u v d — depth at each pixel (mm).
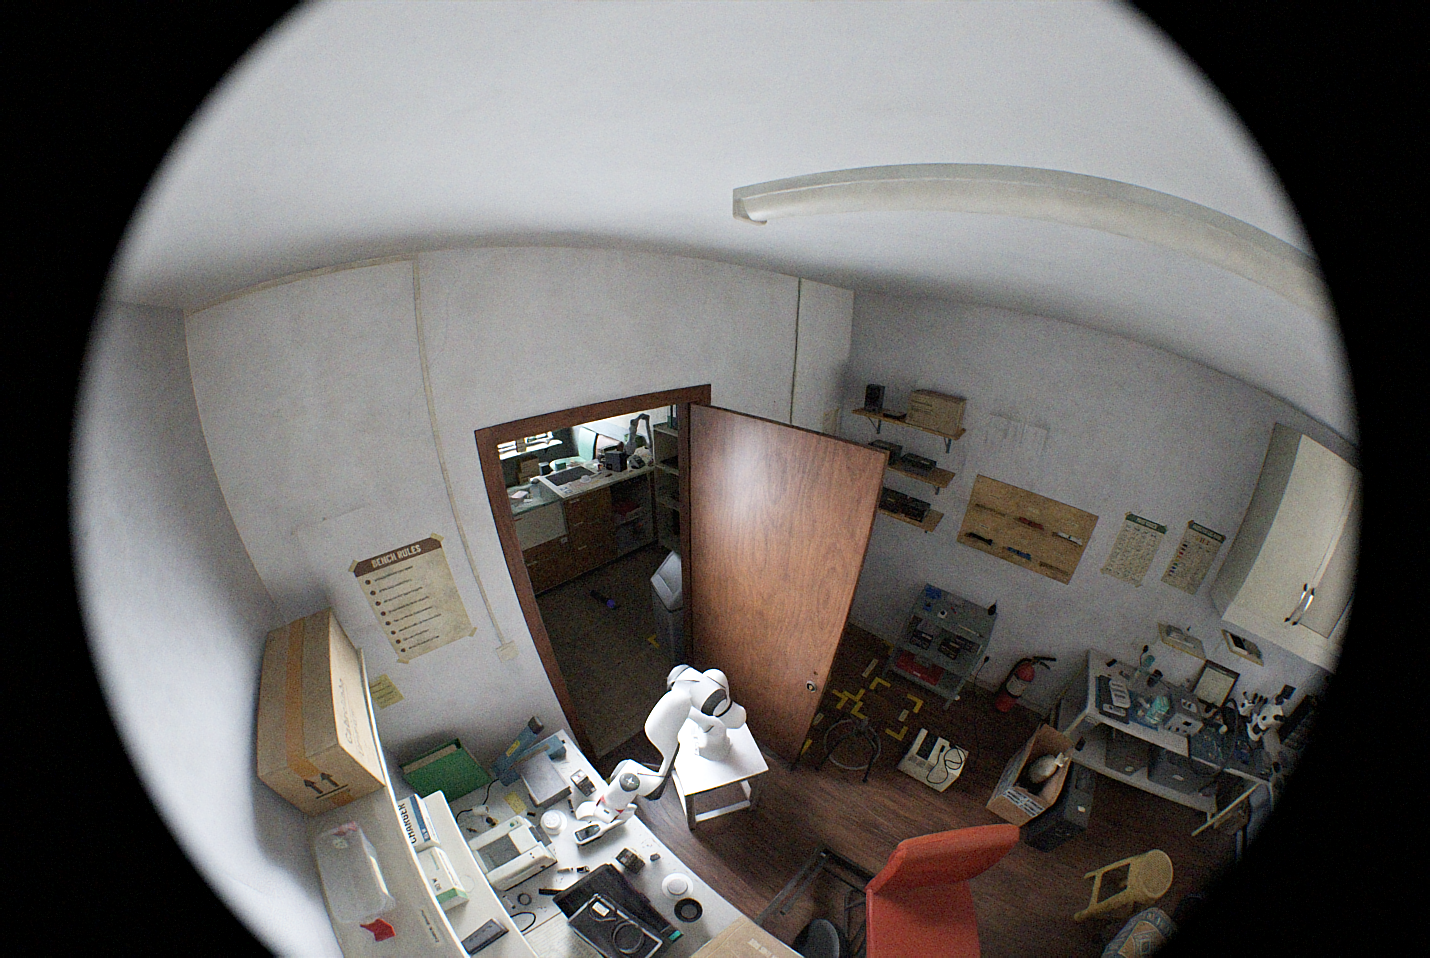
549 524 3170
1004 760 1754
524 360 1053
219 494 456
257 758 270
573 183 490
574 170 436
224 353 403
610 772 1904
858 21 128
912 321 2108
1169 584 1257
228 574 427
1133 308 668
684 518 1943
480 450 1029
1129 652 1481
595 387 1266
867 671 2650
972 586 2299
